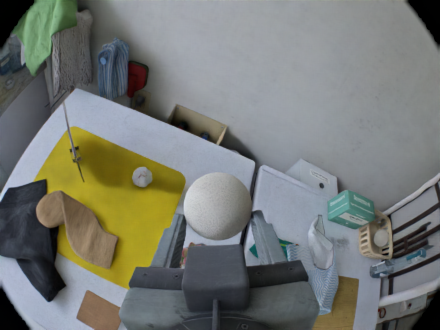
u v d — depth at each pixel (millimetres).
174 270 134
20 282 304
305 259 607
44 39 460
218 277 99
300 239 657
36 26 428
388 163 748
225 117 804
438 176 578
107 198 510
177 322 94
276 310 97
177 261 181
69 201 434
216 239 228
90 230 446
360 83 548
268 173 745
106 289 404
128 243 477
